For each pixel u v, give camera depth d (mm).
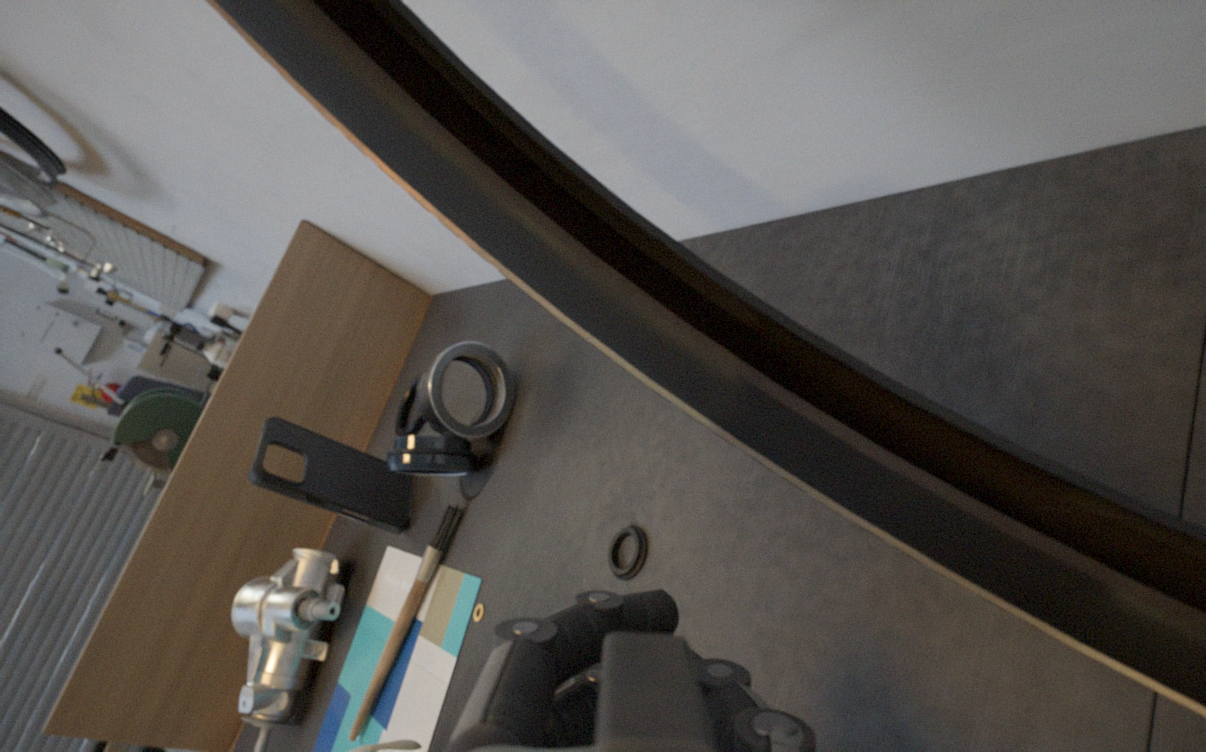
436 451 513
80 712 686
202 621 752
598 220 181
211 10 434
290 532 808
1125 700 185
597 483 422
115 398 2173
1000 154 285
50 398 4471
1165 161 236
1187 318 211
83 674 687
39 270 4416
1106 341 227
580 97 364
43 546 4429
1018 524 134
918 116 283
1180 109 234
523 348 593
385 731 499
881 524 150
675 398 164
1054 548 131
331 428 834
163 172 868
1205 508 189
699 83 317
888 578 252
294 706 632
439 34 362
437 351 776
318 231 817
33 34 597
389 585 604
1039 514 159
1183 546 143
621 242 182
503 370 556
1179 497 195
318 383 823
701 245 442
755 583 297
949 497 138
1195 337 208
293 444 590
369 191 631
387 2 158
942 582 236
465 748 113
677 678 86
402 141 154
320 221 792
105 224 1334
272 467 793
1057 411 230
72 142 911
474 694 136
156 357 2551
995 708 208
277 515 798
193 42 487
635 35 305
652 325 154
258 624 627
